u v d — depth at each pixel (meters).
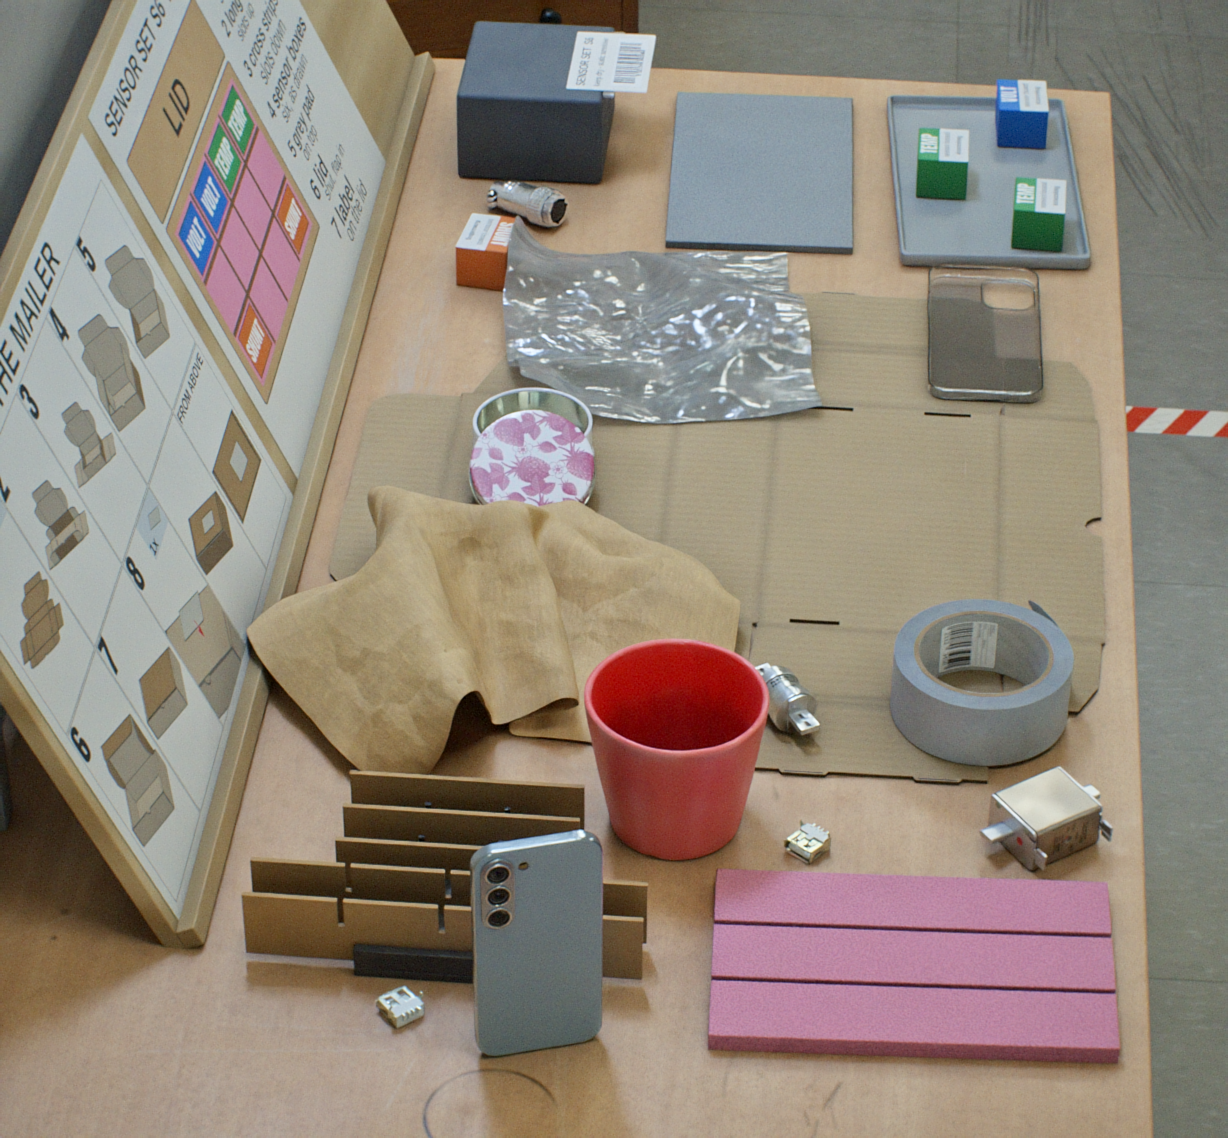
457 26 3.893
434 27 3.888
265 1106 1.980
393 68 2.846
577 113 2.728
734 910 2.093
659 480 2.450
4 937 2.086
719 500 2.432
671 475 2.455
